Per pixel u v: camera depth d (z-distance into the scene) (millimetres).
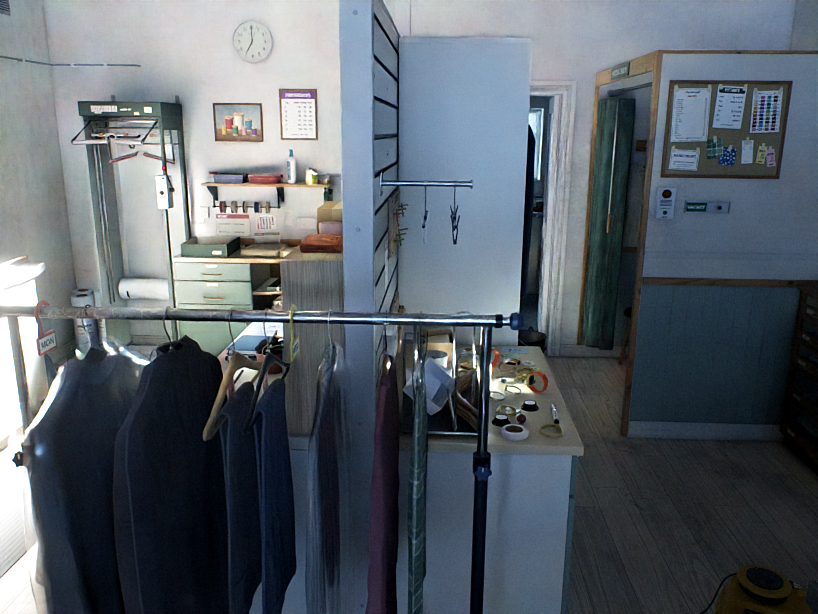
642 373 3954
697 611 2583
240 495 1591
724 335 3877
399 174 2669
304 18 4952
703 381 3950
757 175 3643
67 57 5091
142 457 1355
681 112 3582
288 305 1873
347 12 1661
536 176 7930
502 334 2813
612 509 3276
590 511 3257
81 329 5223
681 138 3613
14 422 3830
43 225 5059
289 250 4999
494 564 2025
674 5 4827
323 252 1945
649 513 3245
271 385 1613
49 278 5149
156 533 1400
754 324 3853
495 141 2622
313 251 1943
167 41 5032
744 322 3853
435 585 2051
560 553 2006
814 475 3621
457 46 2543
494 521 1989
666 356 3922
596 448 3907
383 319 1509
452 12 4900
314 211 5300
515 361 2596
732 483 3531
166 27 5007
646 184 3691
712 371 3932
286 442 1694
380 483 1357
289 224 5332
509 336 2814
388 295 2349
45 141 5063
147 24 5009
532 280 7514
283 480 1668
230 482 1521
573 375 5075
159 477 1404
